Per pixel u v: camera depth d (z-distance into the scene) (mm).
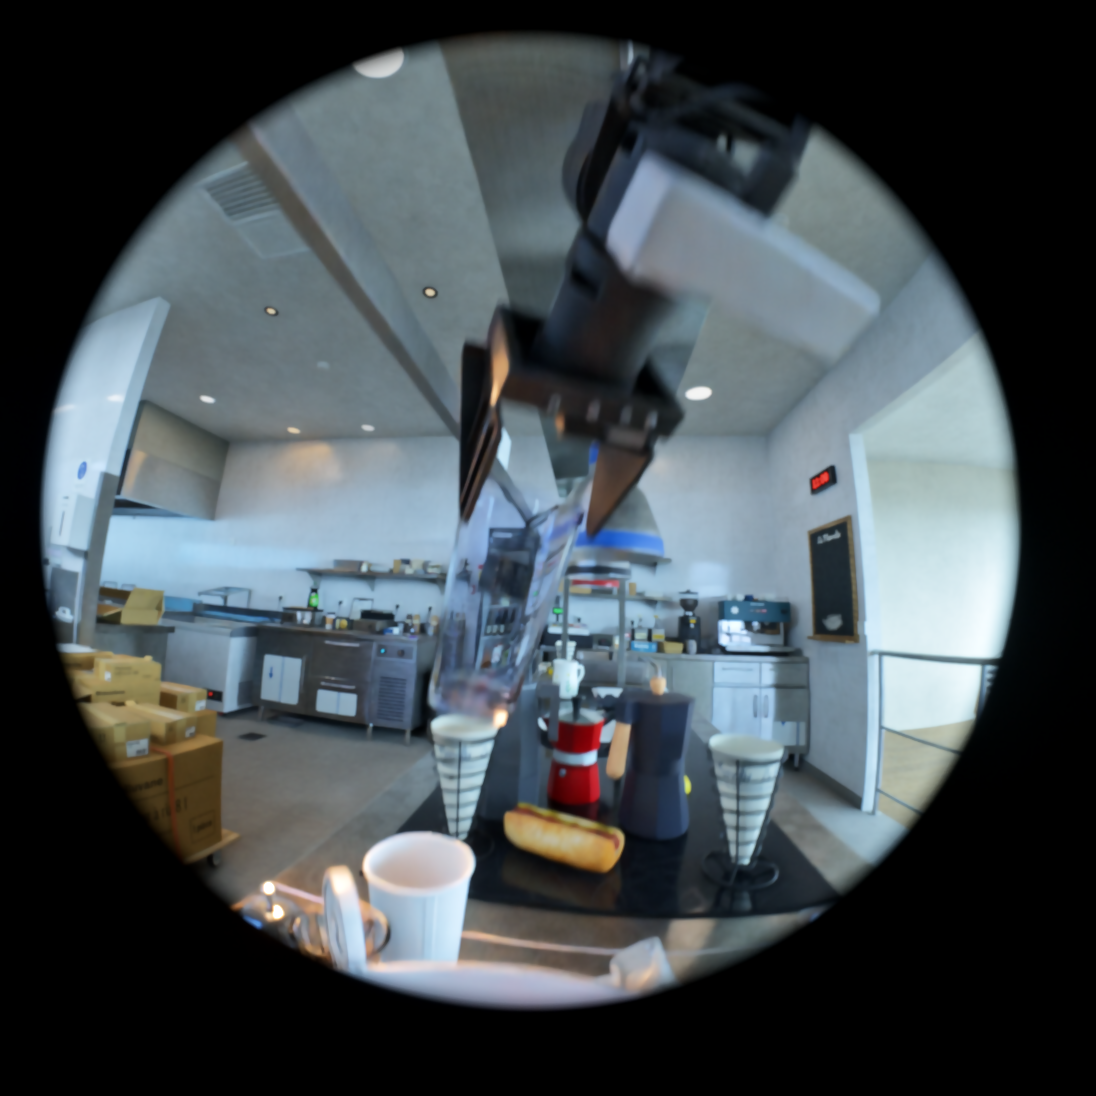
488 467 224
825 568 2980
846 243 1830
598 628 4021
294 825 1968
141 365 2318
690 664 3267
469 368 252
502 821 578
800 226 1791
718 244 105
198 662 3669
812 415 3221
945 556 4215
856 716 2469
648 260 107
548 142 431
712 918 369
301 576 4540
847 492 2735
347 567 4262
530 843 482
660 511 4172
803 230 1810
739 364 2996
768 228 103
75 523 1960
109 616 2434
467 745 490
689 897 404
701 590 3967
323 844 477
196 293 2392
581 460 1458
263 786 2354
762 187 101
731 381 3233
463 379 252
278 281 2340
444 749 500
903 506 4400
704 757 879
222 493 4915
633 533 593
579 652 2155
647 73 129
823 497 3059
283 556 4620
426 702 3727
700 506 4130
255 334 2863
